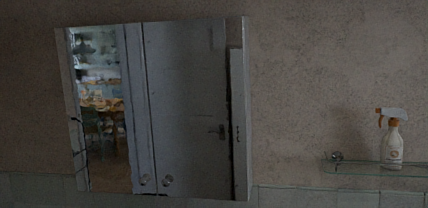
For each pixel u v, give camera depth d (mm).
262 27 1264
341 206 1335
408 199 1271
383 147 1179
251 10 1259
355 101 1248
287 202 1381
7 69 1557
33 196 1673
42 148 1611
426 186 1258
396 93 1211
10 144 1648
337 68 1237
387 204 1293
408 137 1234
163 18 1341
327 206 1348
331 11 1199
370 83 1223
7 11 1490
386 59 1194
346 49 1216
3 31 1517
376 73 1211
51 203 1657
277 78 1293
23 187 1675
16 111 1597
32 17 1469
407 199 1272
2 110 1614
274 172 1378
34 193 1668
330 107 1272
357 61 1216
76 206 1627
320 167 1331
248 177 1256
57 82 1513
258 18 1260
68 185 1610
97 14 1399
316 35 1228
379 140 1259
